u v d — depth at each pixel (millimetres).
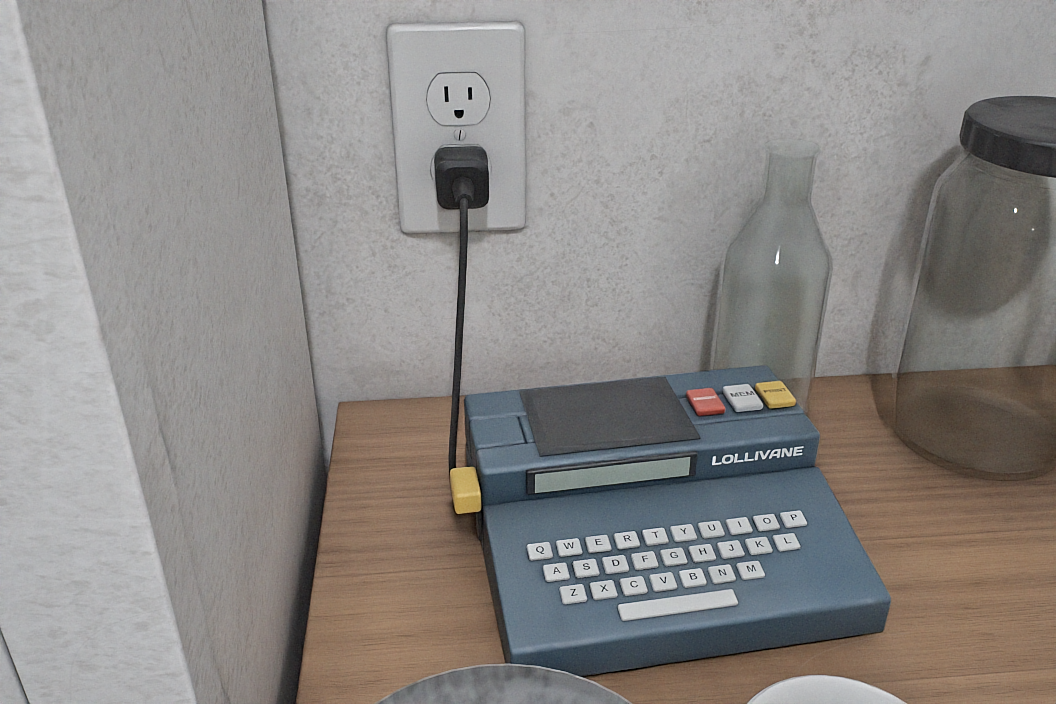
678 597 414
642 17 506
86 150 216
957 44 530
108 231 228
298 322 513
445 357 598
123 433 233
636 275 582
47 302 214
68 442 232
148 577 256
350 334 584
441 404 600
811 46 522
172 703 280
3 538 245
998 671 418
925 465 546
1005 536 493
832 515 455
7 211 203
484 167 505
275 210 460
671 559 430
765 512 455
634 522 448
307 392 533
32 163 198
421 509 512
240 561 352
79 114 213
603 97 525
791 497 463
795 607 415
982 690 409
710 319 603
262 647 383
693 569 426
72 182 207
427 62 502
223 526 329
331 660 423
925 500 519
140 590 258
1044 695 407
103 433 232
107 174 232
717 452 466
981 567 474
